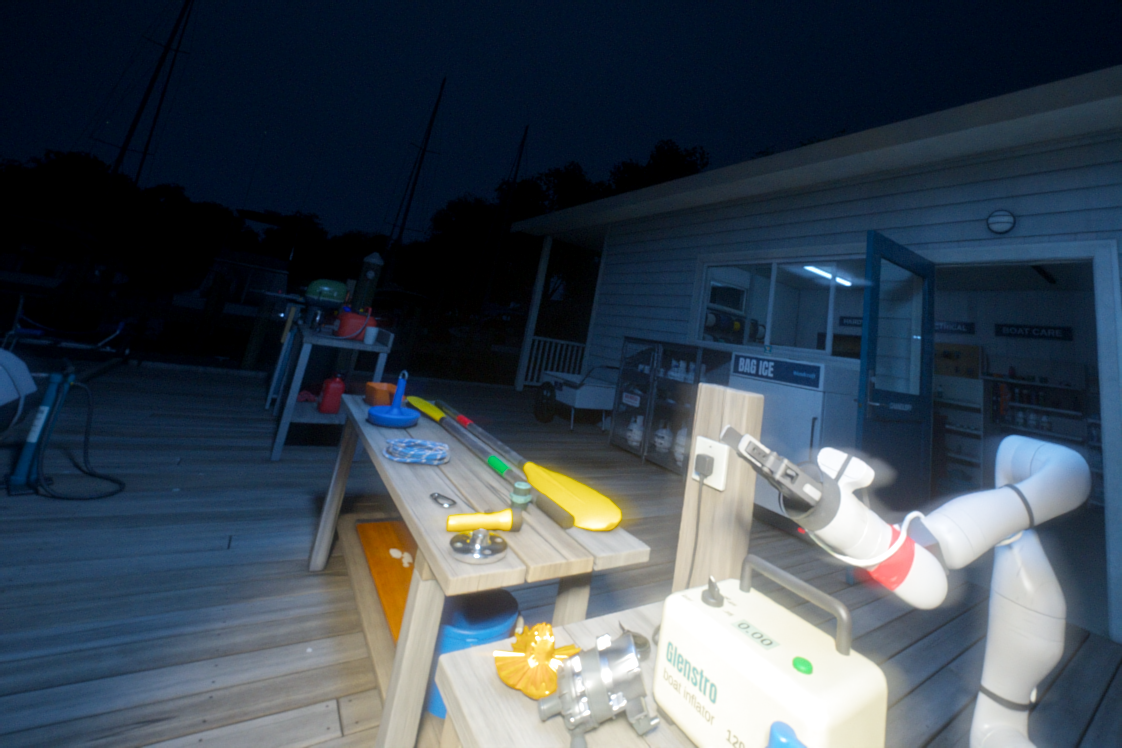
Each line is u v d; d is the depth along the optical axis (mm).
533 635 653
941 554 634
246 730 1140
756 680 528
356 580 1534
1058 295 6782
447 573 821
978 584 2862
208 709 1177
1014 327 7087
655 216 6528
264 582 1740
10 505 1913
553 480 1352
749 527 916
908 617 2309
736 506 898
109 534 1848
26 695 1115
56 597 1455
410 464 1370
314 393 3892
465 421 1955
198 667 1300
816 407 3288
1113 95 2511
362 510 2509
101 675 1212
